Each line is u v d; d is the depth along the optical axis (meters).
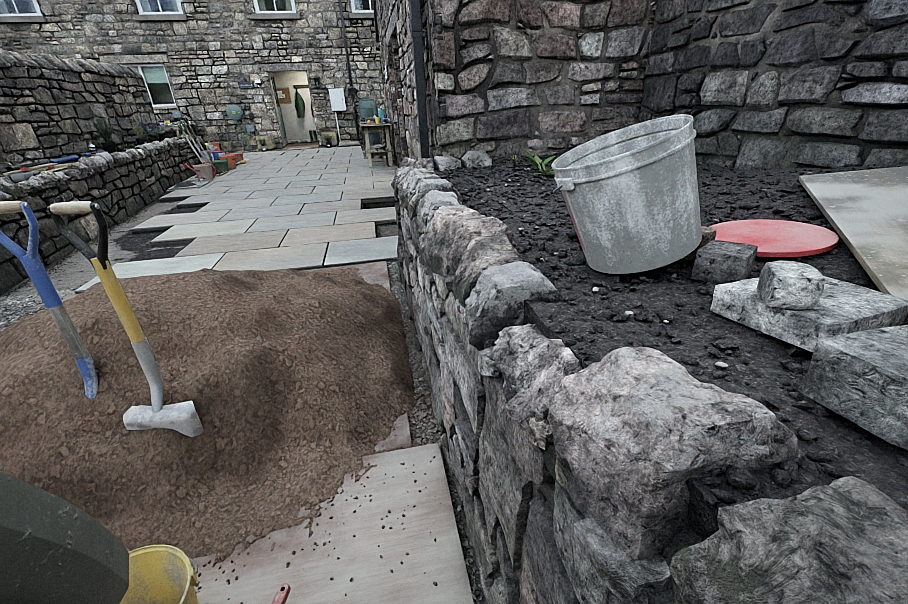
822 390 0.493
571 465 0.508
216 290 1.809
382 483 1.423
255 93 11.484
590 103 3.116
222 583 1.140
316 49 11.330
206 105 11.389
